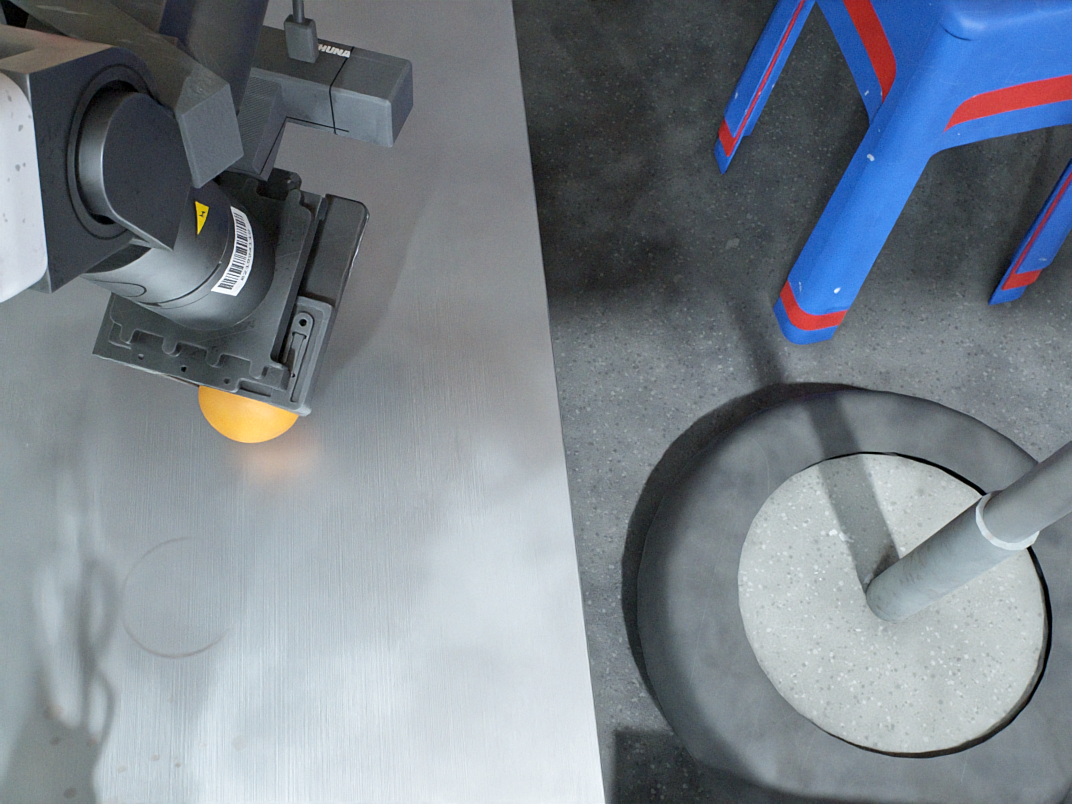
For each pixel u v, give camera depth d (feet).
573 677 1.643
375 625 1.675
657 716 3.900
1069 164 4.038
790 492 3.821
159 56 1.009
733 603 3.610
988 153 4.915
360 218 1.513
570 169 4.876
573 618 1.680
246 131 1.403
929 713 3.509
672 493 3.900
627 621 4.041
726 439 3.894
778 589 3.677
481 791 1.576
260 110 1.400
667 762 3.835
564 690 1.635
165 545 1.728
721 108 5.017
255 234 1.360
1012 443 3.865
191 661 1.653
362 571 1.710
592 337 4.528
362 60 1.416
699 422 4.370
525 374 1.851
